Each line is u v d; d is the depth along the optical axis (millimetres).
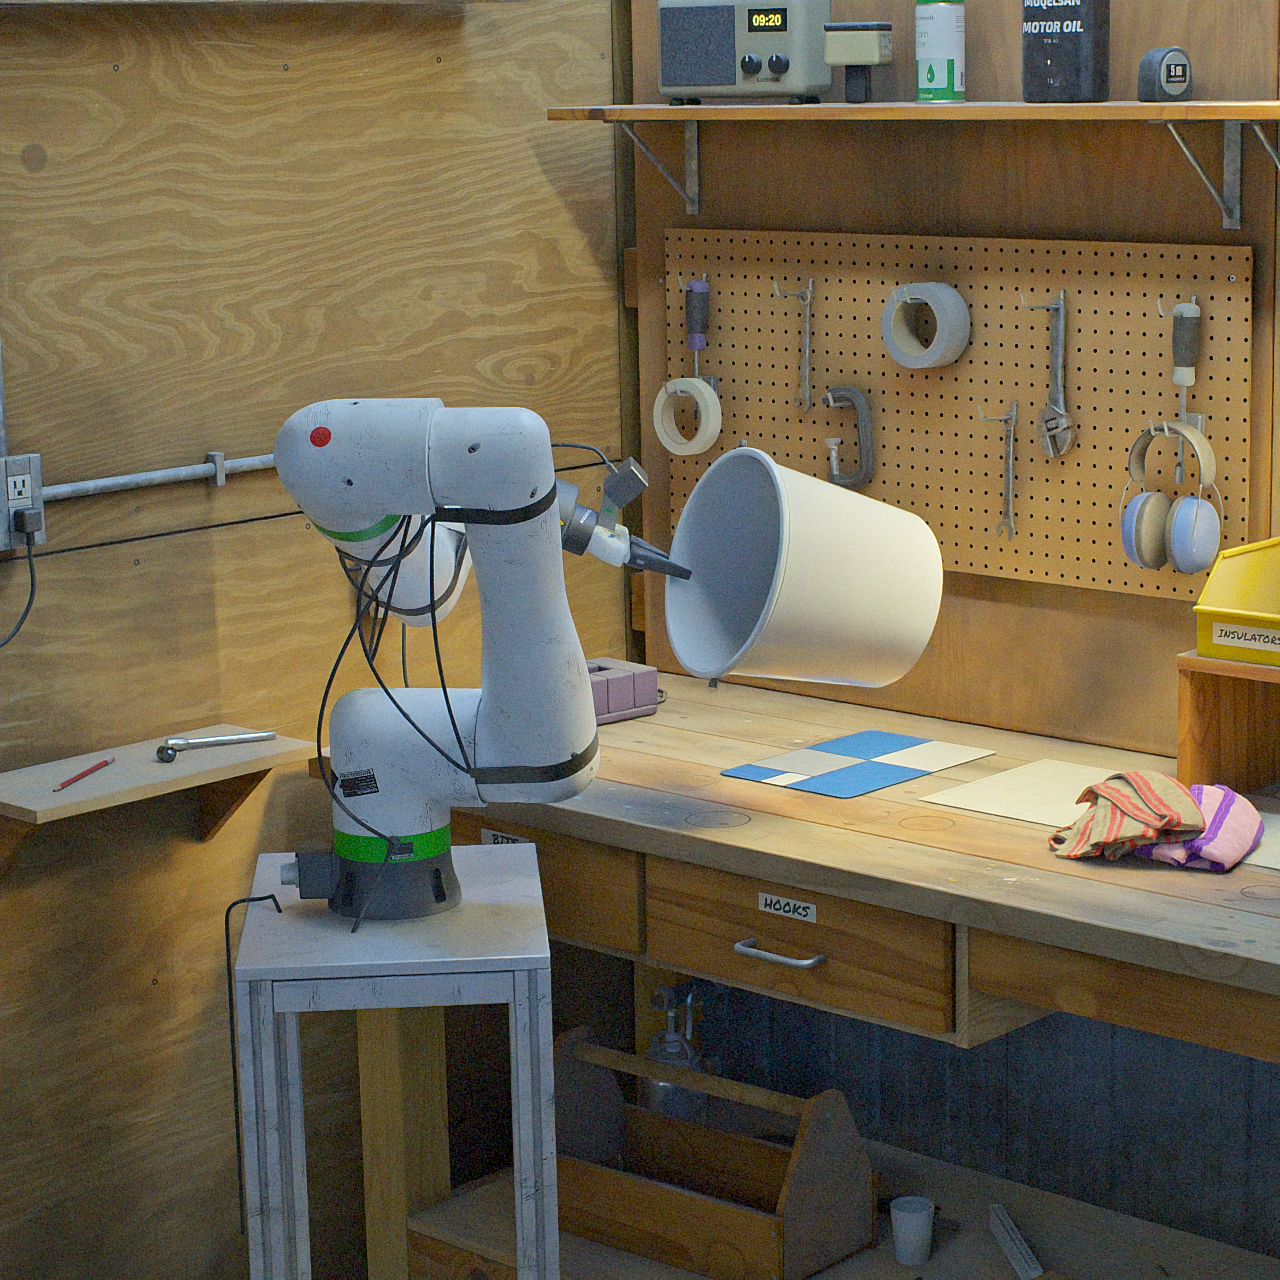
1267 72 3670
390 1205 4179
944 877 3388
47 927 3864
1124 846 3426
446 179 4221
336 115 4058
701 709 4288
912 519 3564
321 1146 4265
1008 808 3683
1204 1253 3969
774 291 4247
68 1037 3910
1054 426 3919
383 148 4128
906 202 4087
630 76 4469
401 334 4193
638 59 4386
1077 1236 4036
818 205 4195
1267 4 3655
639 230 4439
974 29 3963
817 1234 3902
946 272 4031
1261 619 3515
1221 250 3729
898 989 3438
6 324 3707
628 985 4710
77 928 3899
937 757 3955
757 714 4248
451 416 3112
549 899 3823
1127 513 3792
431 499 3116
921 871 3418
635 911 3718
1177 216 3792
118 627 3891
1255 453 3768
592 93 4415
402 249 4176
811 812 3693
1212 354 3762
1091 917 3222
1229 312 3735
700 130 4325
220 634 4018
